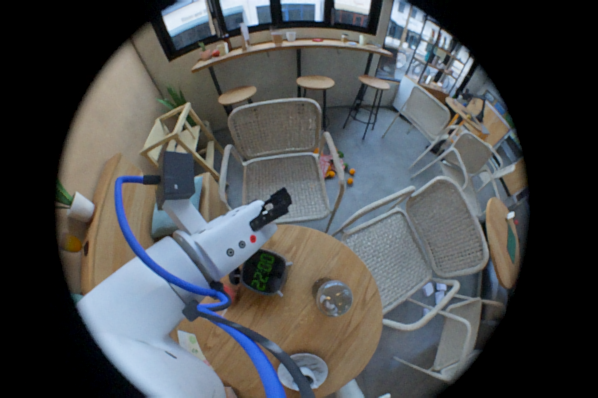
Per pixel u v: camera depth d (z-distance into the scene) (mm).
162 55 663
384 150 1516
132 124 687
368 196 1297
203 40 754
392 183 1342
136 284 69
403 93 1520
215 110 1493
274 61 1148
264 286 343
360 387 647
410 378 590
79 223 289
